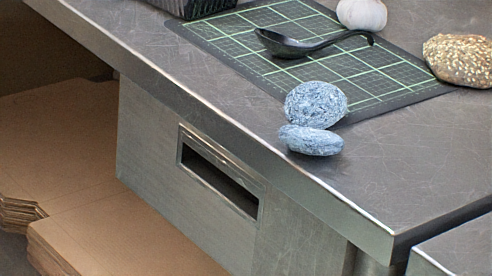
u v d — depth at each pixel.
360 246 1.041
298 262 1.156
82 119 2.308
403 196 1.059
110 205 2.044
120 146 1.385
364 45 1.343
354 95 1.226
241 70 1.250
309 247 1.135
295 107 1.153
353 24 1.353
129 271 1.878
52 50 2.690
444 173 1.104
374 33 1.384
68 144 2.216
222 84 1.221
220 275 1.895
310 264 1.141
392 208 1.039
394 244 1.010
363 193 1.056
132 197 2.075
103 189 2.088
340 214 1.052
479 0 1.521
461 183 1.091
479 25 1.444
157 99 1.254
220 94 1.201
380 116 1.195
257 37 1.255
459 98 1.252
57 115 2.312
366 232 1.029
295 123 1.150
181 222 1.316
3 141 2.200
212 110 1.175
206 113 1.185
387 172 1.095
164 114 1.287
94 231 1.968
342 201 1.046
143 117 1.325
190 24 1.344
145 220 2.014
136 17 1.353
